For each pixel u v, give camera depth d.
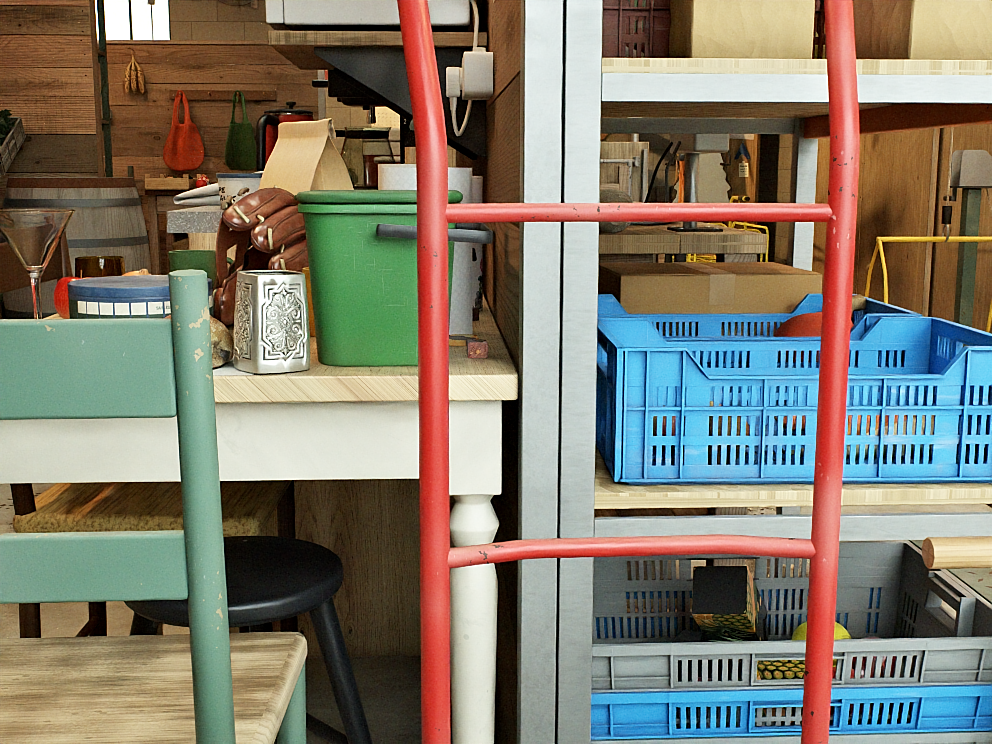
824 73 1.325
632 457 1.416
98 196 5.526
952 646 1.481
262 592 1.493
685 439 1.414
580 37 1.264
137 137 8.755
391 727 2.096
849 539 1.375
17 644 1.298
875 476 1.428
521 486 1.341
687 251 2.416
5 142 5.770
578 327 1.317
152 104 8.720
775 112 2.100
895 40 1.392
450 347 1.528
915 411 1.416
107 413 0.883
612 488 1.414
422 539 1.019
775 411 1.411
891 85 1.289
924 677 1.498
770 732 1.494
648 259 3.407
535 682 1.380
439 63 2.086
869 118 1.963
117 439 1.353
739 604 1.642
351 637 2.394
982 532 1.382
